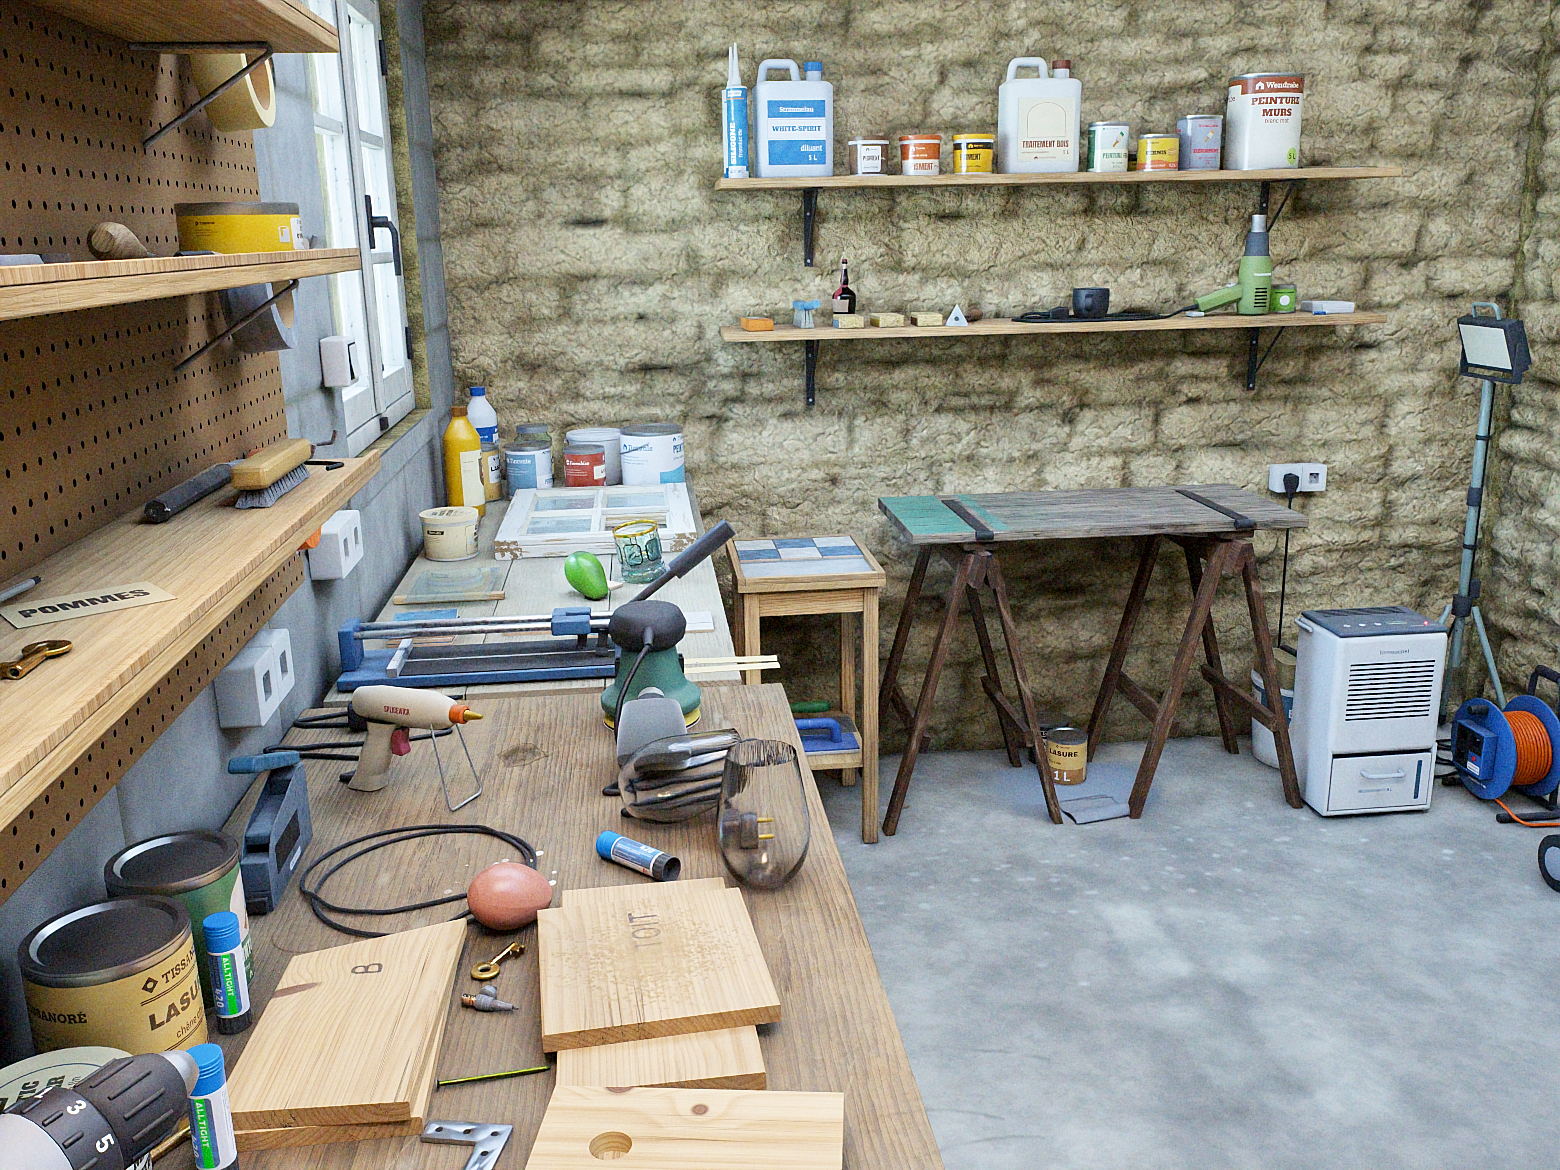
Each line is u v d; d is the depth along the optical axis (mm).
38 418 942
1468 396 3717
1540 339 3567
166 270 753
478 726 1666
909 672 3751
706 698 1749
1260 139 3259
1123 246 3495
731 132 3145
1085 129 3419
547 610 2245
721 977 1041
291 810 1293
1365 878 3049
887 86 3340
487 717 1696
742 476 3542
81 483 1009
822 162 3193
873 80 3331
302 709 1779
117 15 1012
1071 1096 2310
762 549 3331
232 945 1016
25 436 921
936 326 3265
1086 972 2689
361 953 1087
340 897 1241
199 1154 855
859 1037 1010
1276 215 3425
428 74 3205
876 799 3240
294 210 1123
